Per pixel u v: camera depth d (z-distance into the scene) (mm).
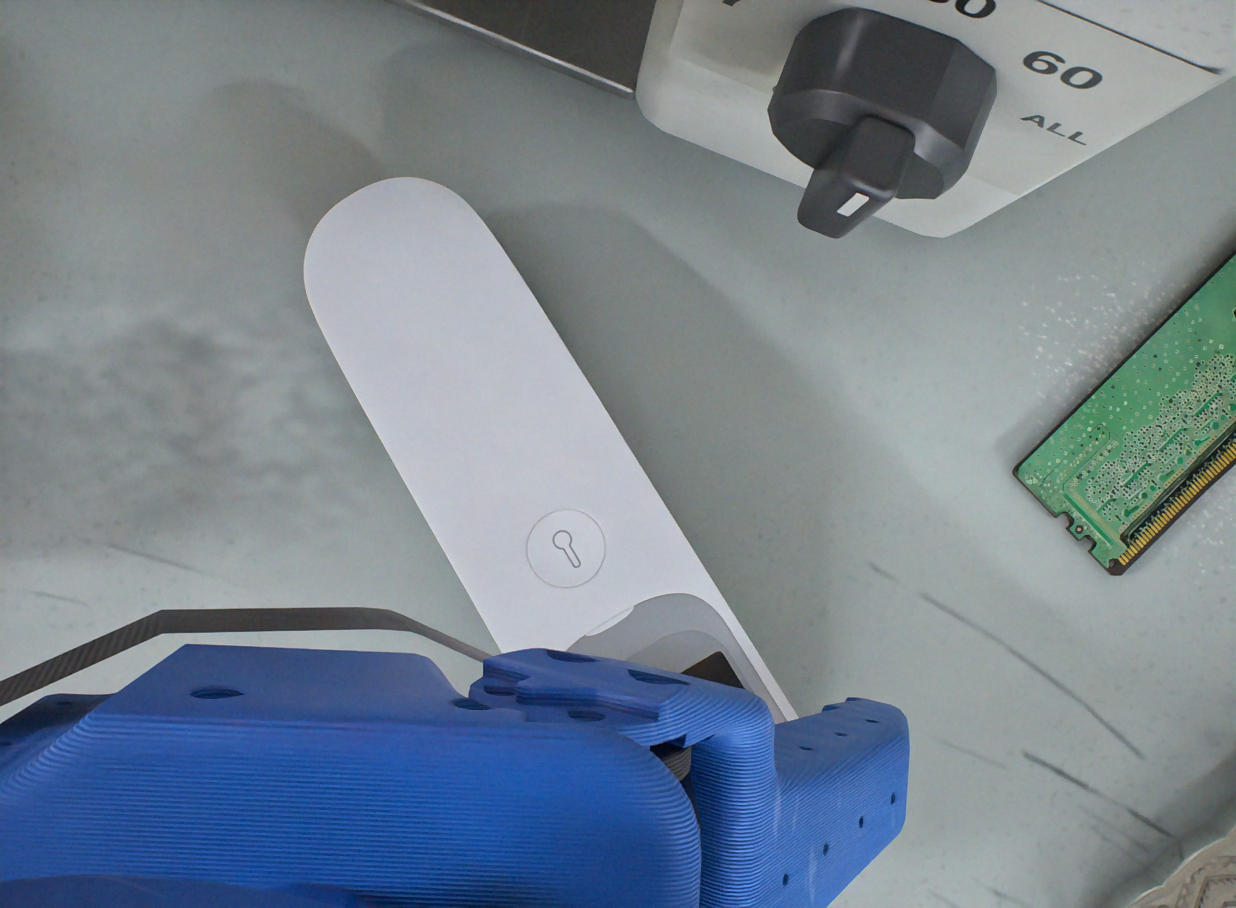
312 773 93
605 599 212
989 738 253
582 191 251
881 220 254
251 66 249
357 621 125
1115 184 256
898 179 154
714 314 252
